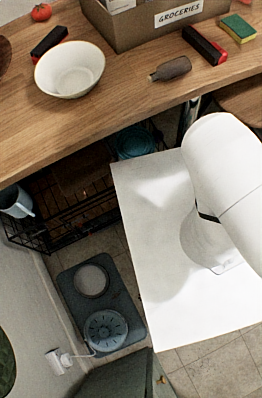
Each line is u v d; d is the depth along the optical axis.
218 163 0.383
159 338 0.689
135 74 0.666
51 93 0.591
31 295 1.154
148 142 1.065
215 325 0.687
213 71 0.658
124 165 0.795
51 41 0.667
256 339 1.337
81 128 0.641
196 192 0.452
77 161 1.050
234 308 0.693
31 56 0.665
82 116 0.648
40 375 0.851
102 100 0.654
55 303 1.345
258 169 0.369
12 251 1.186
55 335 1.173
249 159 0.372
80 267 1.424
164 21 0.642
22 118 0.659
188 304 0.704
